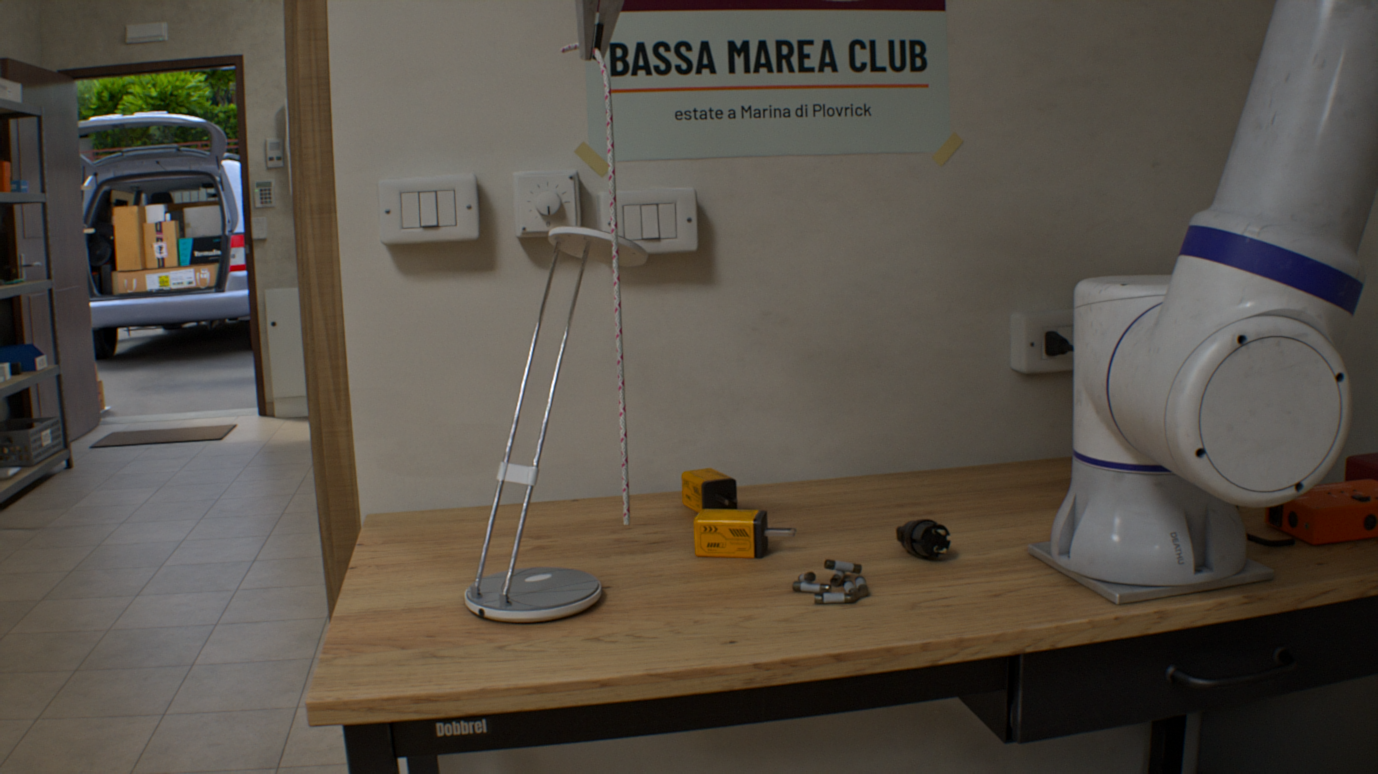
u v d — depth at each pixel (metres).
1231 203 0.945
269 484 5.148
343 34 1.481
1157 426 0.952
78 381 6.478
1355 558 1.158
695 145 1.579
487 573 1.272
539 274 1.567
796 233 1.620
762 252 1.615
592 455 1.611
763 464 1.654
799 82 1.592
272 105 6.763
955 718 1.761
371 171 1.511
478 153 1.532
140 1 6.538
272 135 6.786
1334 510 1.203
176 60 6.625
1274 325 0.890
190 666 3.006
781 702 1.048
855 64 1.602
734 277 1.613
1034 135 1.662
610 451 1.614
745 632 1.069
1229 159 0.970
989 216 1.665
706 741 1.695
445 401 1.567
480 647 1.053
